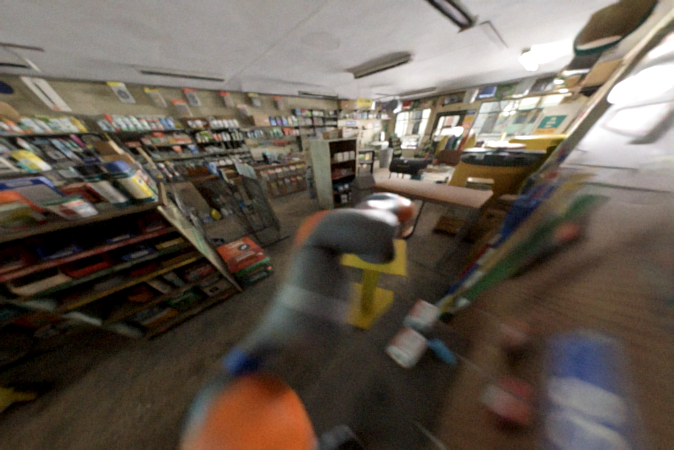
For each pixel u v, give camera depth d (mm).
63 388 1108
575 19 1914
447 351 512
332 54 2410
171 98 3448
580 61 1735
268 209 2080
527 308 401
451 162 3413
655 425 135
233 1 1356
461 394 404
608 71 2909
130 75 2706
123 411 998
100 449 878
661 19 2028
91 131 2936
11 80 2415
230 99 3950
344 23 1725
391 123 8142
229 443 153
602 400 171
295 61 2568
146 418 967
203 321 1461
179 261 1195
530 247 440
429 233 2451
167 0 1306
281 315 236
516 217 846
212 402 212
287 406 188
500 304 553
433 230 2456
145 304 1182
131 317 1217
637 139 428
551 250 491
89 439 910
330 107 5829
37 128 2557
